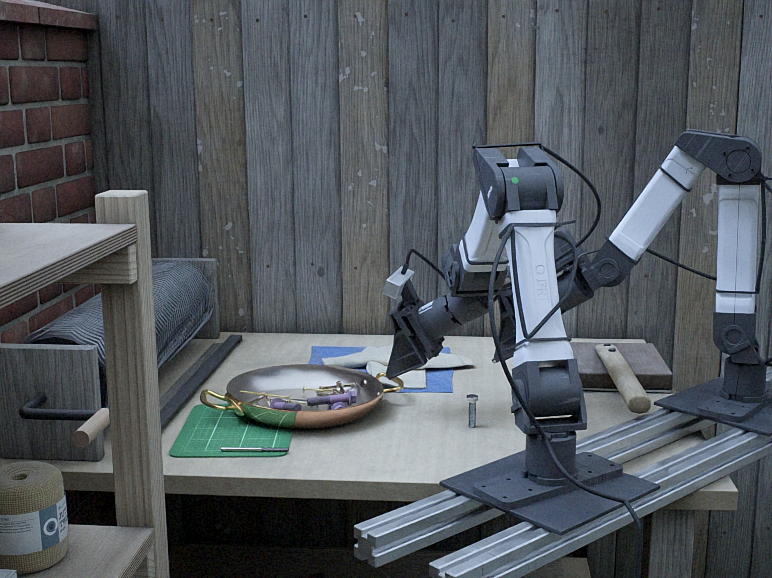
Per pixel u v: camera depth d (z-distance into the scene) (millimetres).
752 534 2238
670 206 1543
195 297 2019
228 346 2060
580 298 1620
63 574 1022
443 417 1667
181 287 1976
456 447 1534
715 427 2188
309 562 2164
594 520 1214
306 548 2228
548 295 1275
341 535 2324
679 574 1422
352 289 2190
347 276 2184
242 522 2336
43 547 1018
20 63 1830
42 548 1018
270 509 2317
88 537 1105
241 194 2174
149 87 2143
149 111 2153
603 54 2043
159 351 1740
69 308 2069
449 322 1606
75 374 1455
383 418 1664
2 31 1748
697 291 2124
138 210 1061
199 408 1708
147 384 1099
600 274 1584
